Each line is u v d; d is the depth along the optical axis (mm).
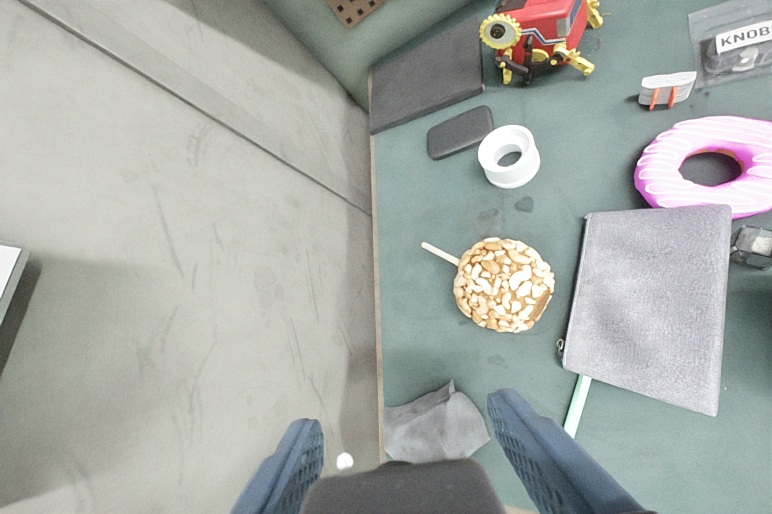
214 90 391
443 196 446
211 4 429
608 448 273
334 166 597
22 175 234
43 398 217
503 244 298
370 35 589
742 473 229
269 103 482
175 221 321
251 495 75
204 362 314
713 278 232
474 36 483
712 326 224
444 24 548
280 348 396
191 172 348
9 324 212
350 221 601
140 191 300
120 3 324
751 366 241
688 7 338
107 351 252
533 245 358
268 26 523
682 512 240
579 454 71
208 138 377
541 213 363
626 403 275
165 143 331
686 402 223
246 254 385
